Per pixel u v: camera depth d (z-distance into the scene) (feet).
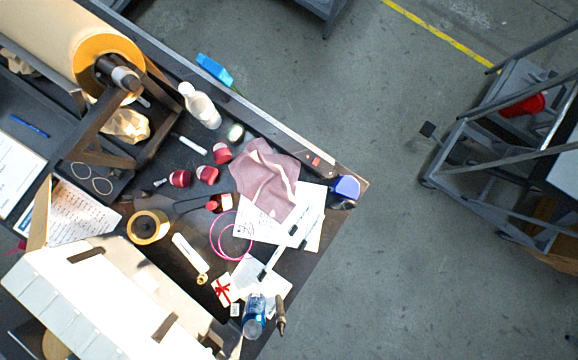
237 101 1.922
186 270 1.925
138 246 1.942
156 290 1.563
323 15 4.575
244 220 1.969
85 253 1.173
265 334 1.878
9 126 2.040
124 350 0.926
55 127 2.042
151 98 2.075
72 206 1.971
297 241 1.955
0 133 2.021
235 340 1.698
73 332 0.930
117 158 1.652
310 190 2.000
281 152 2.034
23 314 1.253
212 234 1.957
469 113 4.640
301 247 1.899
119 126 1.818
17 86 2.078
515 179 3.855
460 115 4.880
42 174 1.998
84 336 0.929
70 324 0.933
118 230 1.828
